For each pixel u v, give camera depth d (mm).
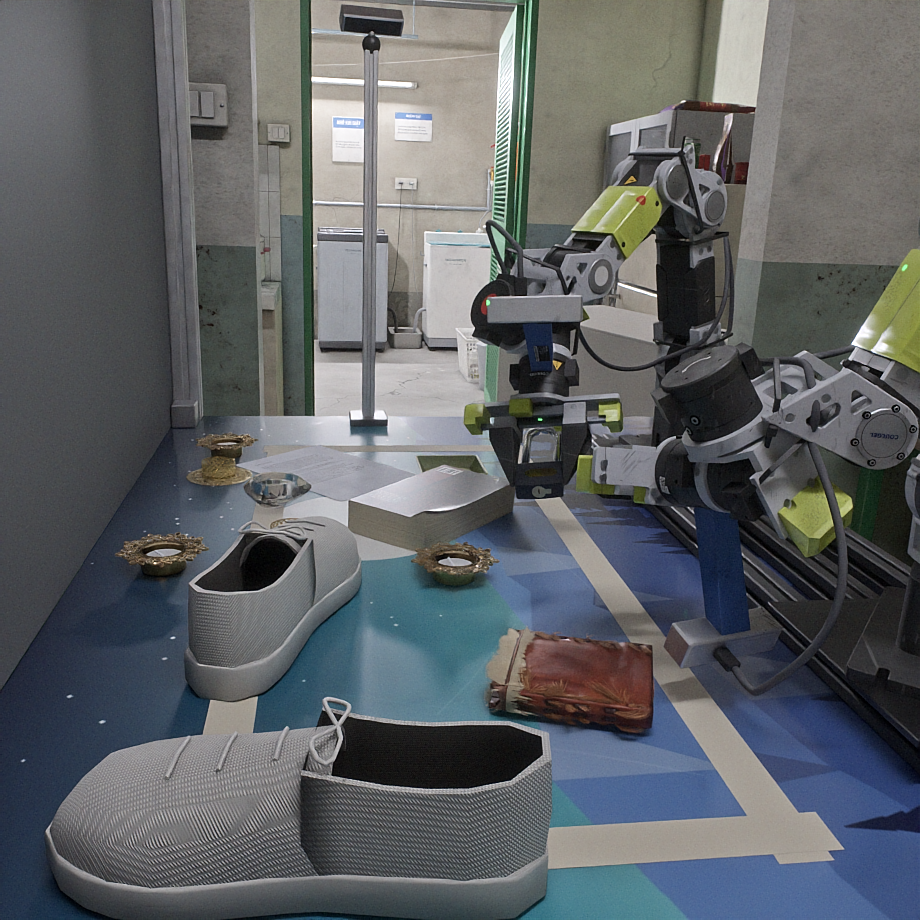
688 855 516
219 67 1638
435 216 7495
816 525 599
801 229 1876
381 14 1293
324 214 7369
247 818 449
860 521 1917
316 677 691
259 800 452
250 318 1772
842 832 541
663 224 1060
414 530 935
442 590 853
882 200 1882
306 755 462
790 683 709
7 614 671
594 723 644
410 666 713
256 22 3861
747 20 3688
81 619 769
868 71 1802
